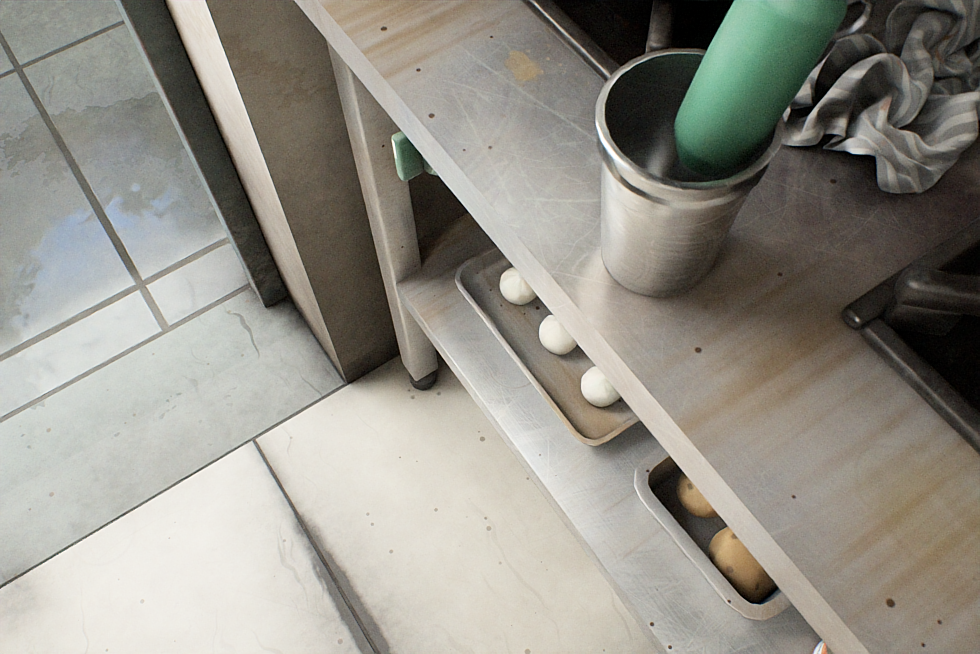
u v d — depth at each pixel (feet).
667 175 1.404
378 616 3.735
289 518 3.950
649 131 1.325
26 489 4.053
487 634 3.687
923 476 1.239
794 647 2.692
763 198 1.476
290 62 2.614
